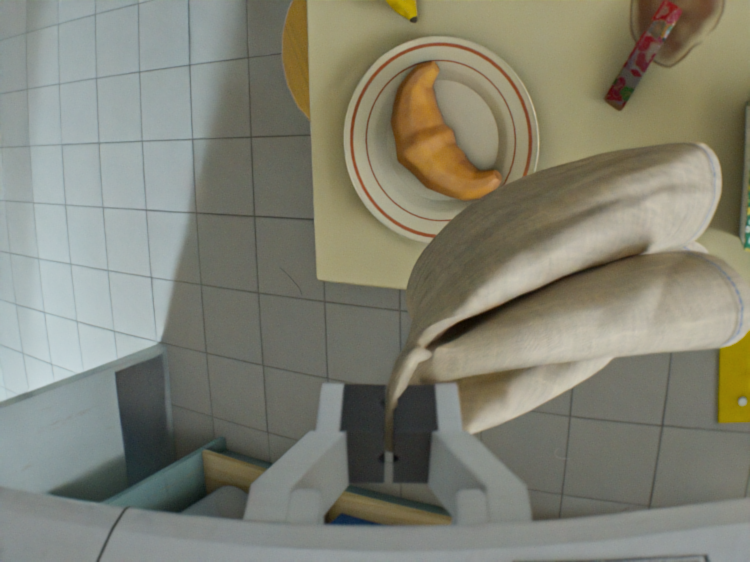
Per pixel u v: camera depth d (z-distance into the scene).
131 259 1.949
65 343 2.194
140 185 1.894
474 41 0.590
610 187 0.222
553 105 0.559
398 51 0.613
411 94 0.586
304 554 0.094
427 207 0.621
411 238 0.624
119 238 1.970
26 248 2.262
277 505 0.112
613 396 1.248
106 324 2.052
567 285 0.190
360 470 0.137
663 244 0.238
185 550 0.095
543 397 0.182
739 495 1.110
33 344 2.315
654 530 0.091
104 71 1.937
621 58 0.523
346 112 0.668
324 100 0.680
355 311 1.553
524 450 1.359
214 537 0.097
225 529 0.099
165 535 0.097
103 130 1.962
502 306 0.198
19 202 2.257
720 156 0.487
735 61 0.472
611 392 1.249
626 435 1.236
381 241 0.661
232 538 0.097
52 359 2.255
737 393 1.099
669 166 0.241
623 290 0.177
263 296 1.693
